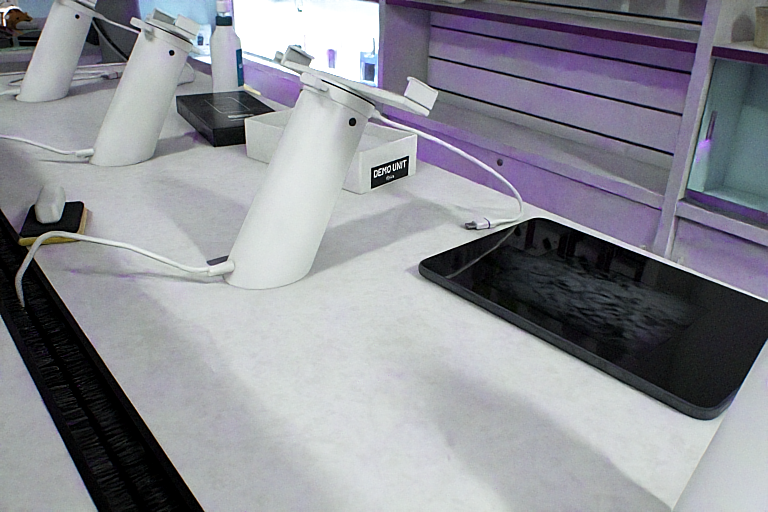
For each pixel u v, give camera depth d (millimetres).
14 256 559
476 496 320
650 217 1825
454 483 327
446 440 354
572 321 450
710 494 254
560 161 2020
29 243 546
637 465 342
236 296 485
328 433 357
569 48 2153
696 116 1651
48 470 327
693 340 433
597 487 327
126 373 399
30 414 364
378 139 746
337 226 603
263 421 364
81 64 1589
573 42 2136
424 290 501
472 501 317
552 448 351
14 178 691
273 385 393
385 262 541
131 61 726
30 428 354
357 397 385
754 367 264
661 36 1693
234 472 330
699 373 401
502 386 398
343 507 312
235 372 403
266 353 422
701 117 1667
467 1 2385
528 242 560
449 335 446
